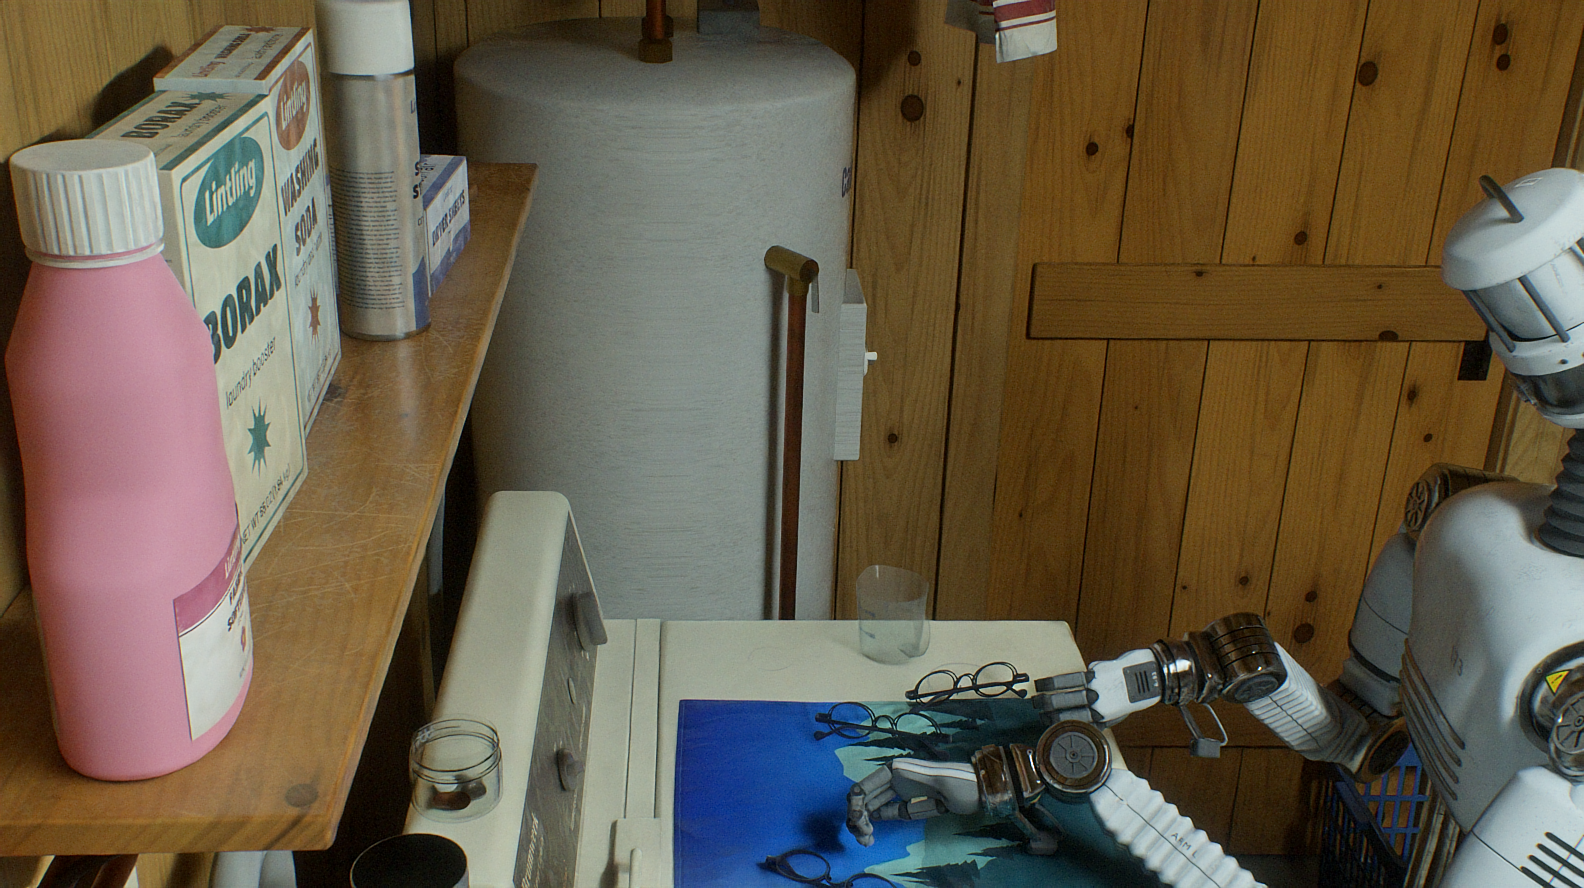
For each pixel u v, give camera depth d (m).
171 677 0.744
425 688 2.331
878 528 2.742
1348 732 1.813
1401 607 1.784
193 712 0.759
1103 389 2.698
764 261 1.981
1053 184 2.554
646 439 2.026
